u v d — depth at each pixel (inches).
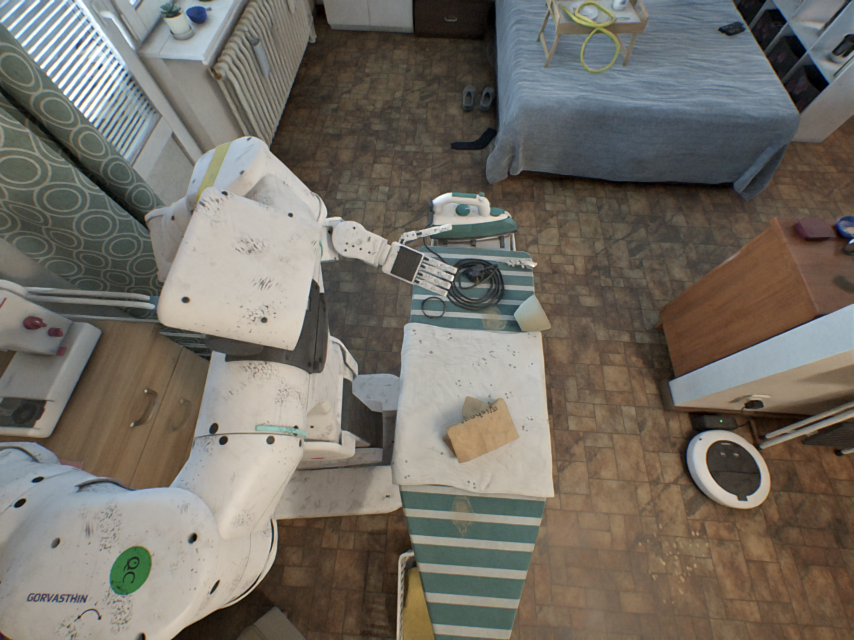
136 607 9.81
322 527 61.25
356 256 31.93
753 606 56.93
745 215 91.66
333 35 125.89
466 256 42.88
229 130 83.27
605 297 81.04
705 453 63.53
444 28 120.53
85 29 52.78
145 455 41.25
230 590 12.05
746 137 81.13
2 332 31.76
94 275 39.84
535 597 57.25
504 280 41.46
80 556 10.38
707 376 60.54
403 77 115.72
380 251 32.24
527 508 31.38
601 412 69.93
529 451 33.29
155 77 65.49
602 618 56.16
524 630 55.46
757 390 56.04
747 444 64.23
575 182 96.26
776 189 95.61
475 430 32.27
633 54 86.92
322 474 51.23
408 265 33.86
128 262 39.92
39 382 35.31
